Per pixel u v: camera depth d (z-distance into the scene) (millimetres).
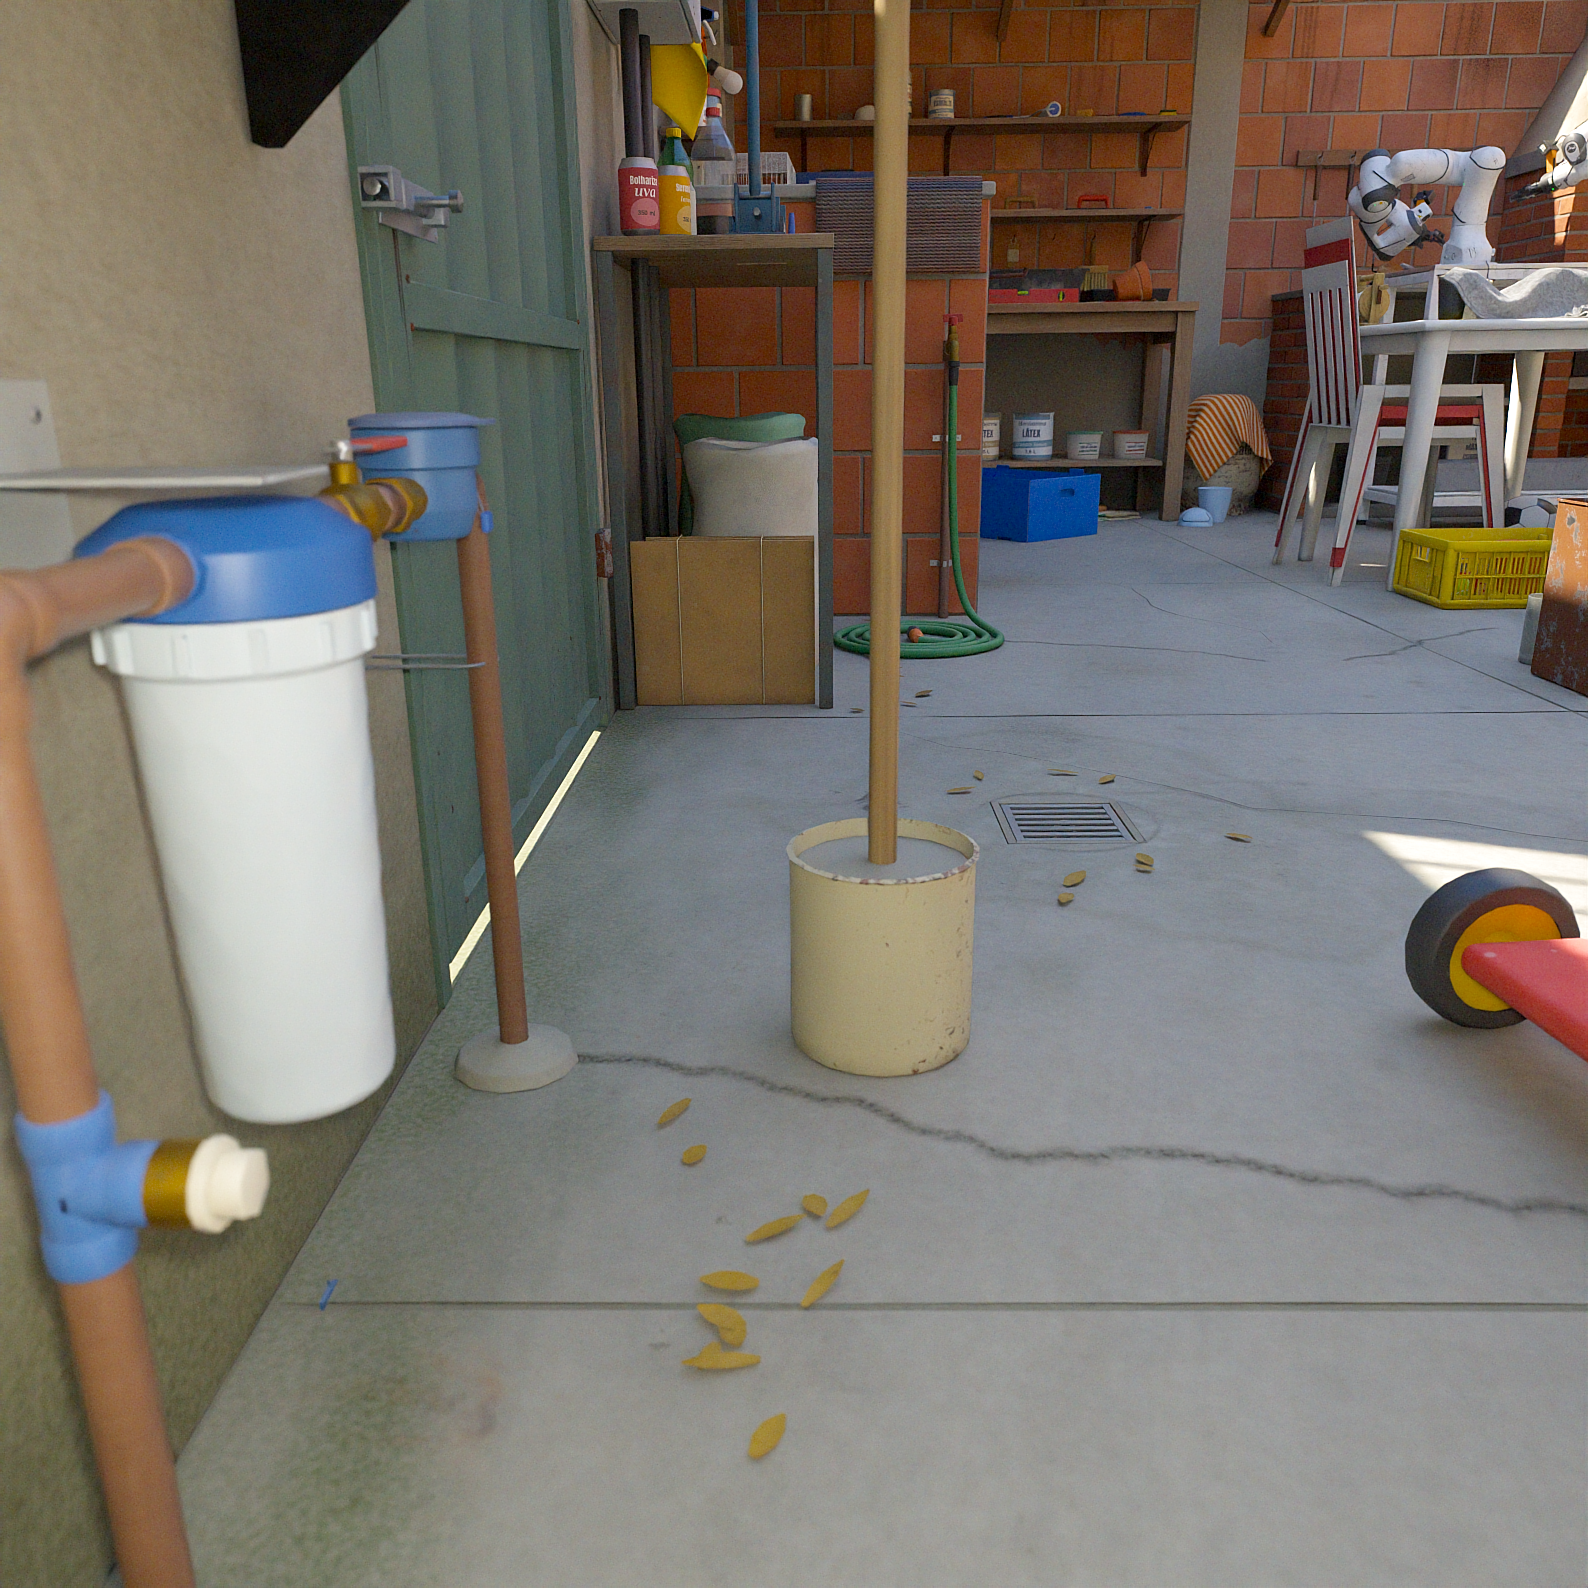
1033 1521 685
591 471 2109
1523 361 3981
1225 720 2267
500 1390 778
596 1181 980
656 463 2396
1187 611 3322
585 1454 731
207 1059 631
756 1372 789
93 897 652
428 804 1202
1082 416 5791
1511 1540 671
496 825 1073
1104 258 5598
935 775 1975
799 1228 923
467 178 1420
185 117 759
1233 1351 802
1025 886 1537
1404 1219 925
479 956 1367
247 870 586
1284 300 5495
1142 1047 1167
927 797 1870
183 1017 744
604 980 1310
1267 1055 1151
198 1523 690
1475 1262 880
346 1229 928
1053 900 1495
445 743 1259
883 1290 860
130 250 695
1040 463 5373
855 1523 685
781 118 5449
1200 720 2270
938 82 5400
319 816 595
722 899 1511
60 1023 439
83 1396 486
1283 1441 734
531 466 1704
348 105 1013
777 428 2674
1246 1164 992
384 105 1091
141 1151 460
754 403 3149
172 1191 451
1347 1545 669
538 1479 714
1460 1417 750
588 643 2147
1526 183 5327
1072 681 2573
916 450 3181
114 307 678
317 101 843
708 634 2376
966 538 3239
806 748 2124
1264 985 1283
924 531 3236
